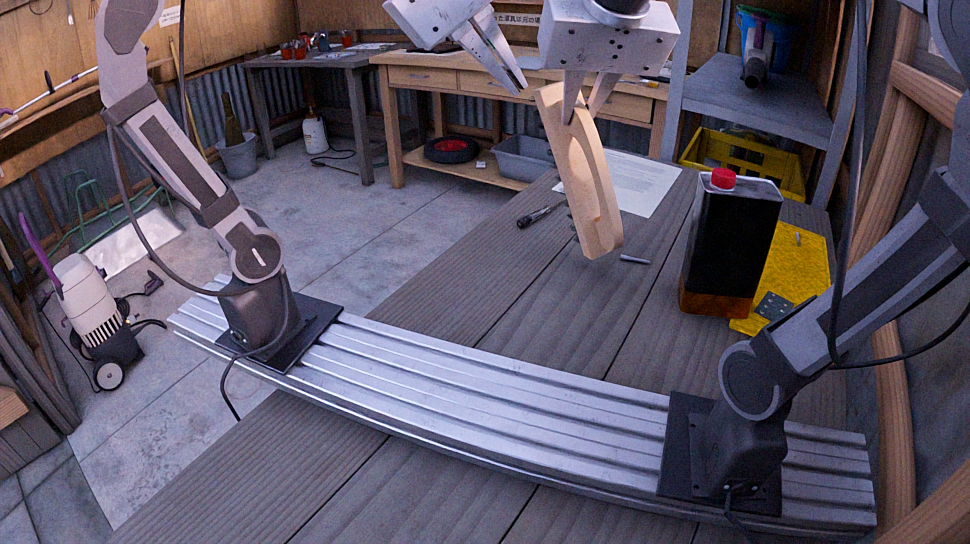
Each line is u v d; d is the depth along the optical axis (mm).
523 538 378
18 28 1448
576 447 412
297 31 3271
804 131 855
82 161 2232
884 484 350
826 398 470
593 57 426
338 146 3468
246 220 429
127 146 315
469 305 647
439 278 699
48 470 1117
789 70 1619
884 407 430
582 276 694
